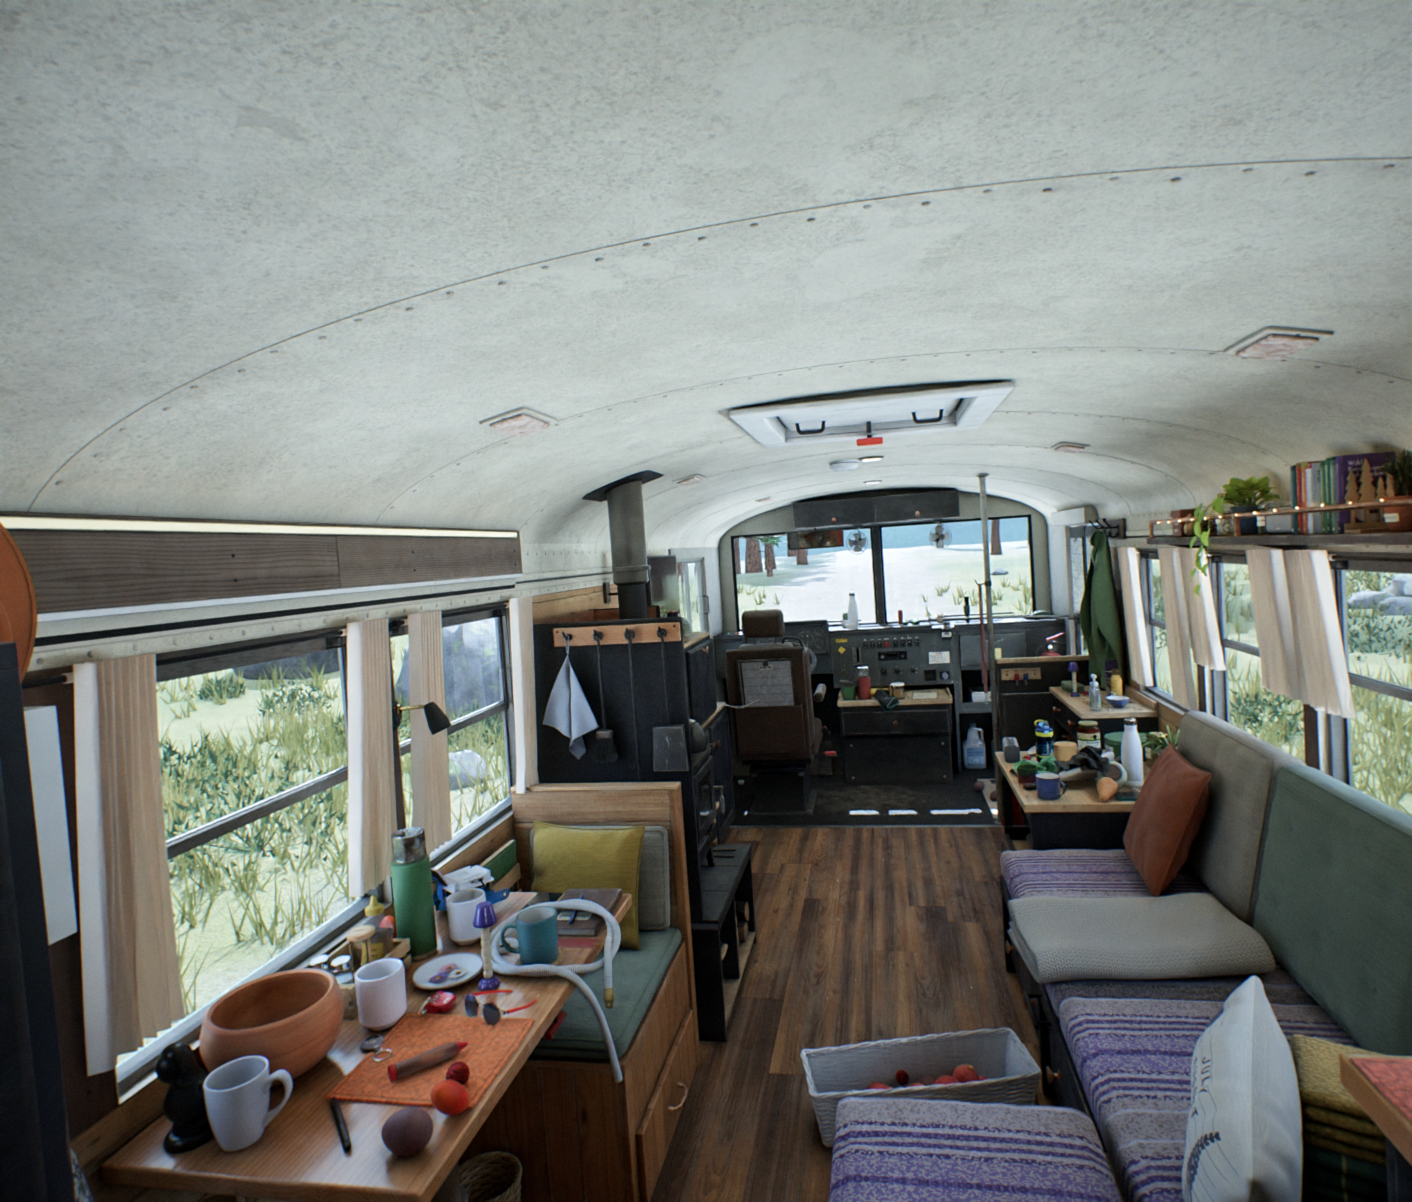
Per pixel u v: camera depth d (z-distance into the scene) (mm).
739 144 744
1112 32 608
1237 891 2205
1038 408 2274
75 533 1169
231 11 506
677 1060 2223
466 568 2271
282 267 850
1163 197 899
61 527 1141
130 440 1133
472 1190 1894
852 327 1399
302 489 1559
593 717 2559
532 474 2226
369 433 1473
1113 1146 1495
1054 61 643
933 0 565
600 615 3257
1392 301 1172
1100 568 3954
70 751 1176
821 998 2814
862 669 5244
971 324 1416
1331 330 1330
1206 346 1510
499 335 1187
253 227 764
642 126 698
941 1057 2270
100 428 1073
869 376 1818
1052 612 5598
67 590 1152
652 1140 1969
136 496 1250
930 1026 2609
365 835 1769
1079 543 4795
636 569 2826
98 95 558
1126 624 3754
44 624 1145
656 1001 2130
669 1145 2105
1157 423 2297
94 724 1150
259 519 1530
